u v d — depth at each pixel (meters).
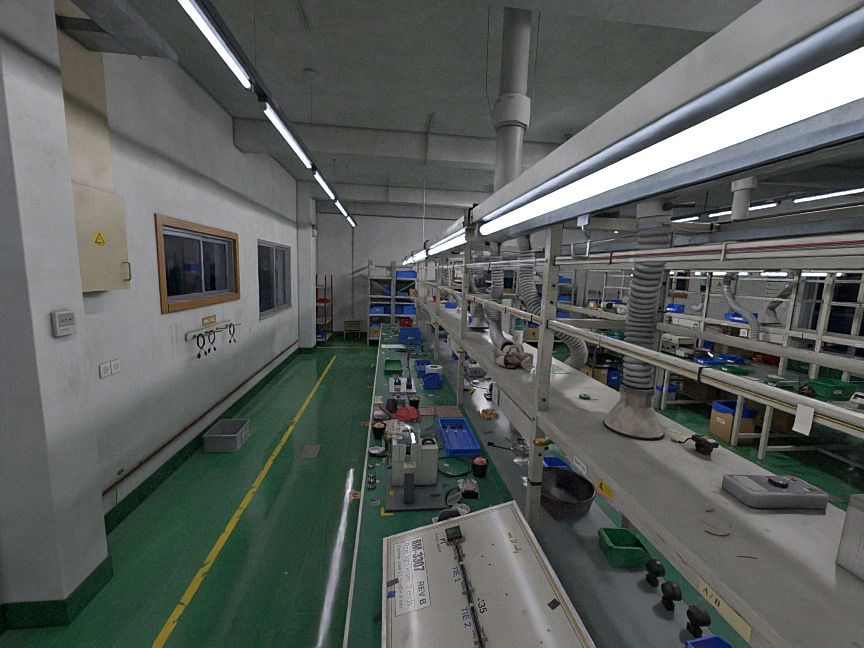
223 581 2.108
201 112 3.556
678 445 1.072
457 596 0.962
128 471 2.635
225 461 3.393
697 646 0.950
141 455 2.773
